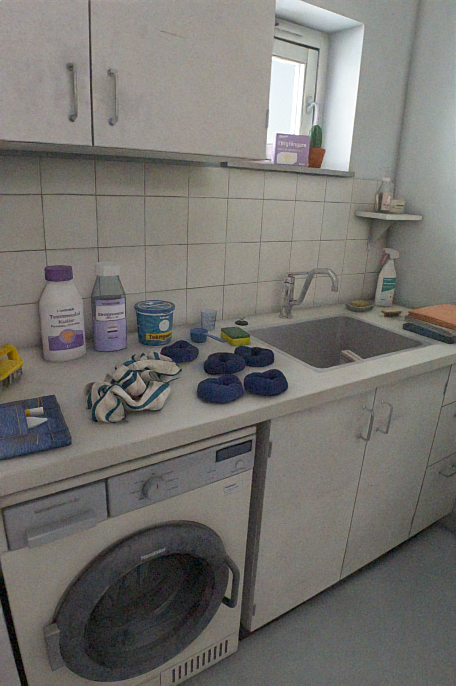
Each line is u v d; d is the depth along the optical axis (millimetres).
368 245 1949
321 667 1348
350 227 1859
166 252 1443
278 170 1547
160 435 886
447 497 1838
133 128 959
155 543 976
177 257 1470
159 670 1193
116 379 996
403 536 1721
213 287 1584
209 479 1055
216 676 1309
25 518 824
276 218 1638
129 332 1461
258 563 1249
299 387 1128
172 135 1011
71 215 1247
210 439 1021
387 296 1949
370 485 1449
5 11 766
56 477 789
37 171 1164
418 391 1426
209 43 987
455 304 1780
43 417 885
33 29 799
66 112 878
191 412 979
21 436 815
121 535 968
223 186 1479
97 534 932
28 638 918
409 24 1698
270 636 1444
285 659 1370
